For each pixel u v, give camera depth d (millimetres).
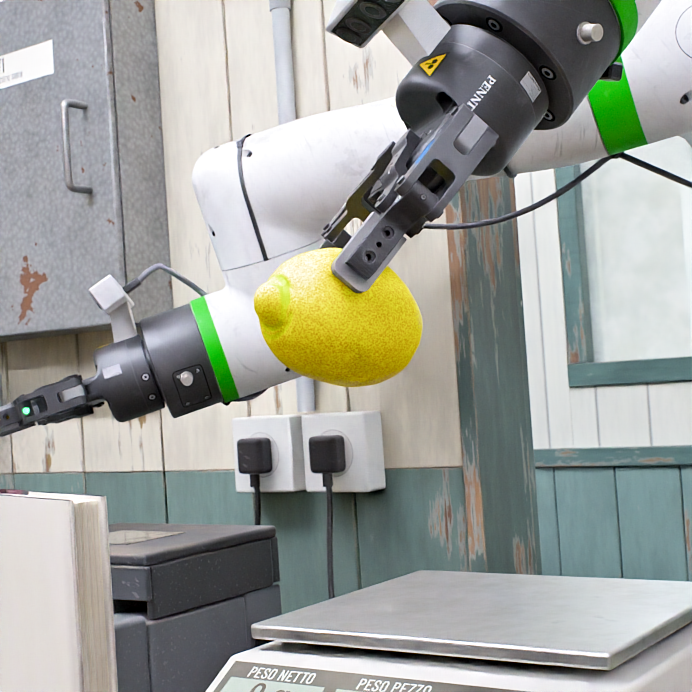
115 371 1098
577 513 2543
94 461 1532
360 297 599
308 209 1076
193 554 972
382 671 786
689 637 821
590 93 970
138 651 913
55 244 1439
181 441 1445
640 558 2464
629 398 2485
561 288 2570
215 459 1414
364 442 1250
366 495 1291
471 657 764
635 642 742
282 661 834
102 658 730
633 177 5928
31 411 1059
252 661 847
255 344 1098
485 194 1256
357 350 603
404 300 618
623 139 996
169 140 1449
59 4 1429
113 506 1514
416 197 580
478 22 649
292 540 1350
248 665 843
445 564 1235
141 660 915
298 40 1335
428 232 1241
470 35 644
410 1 649
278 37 1324
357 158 1049
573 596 891
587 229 2590
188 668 956
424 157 583
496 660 793
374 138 1045
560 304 2572
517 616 833
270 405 1365
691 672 789
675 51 946
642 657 775
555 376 2581
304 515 1339
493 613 848
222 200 1088
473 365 1209
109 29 1392
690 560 2404
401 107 670
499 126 636
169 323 1106
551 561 2579
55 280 1440
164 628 937
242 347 1096
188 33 1429
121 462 1504
